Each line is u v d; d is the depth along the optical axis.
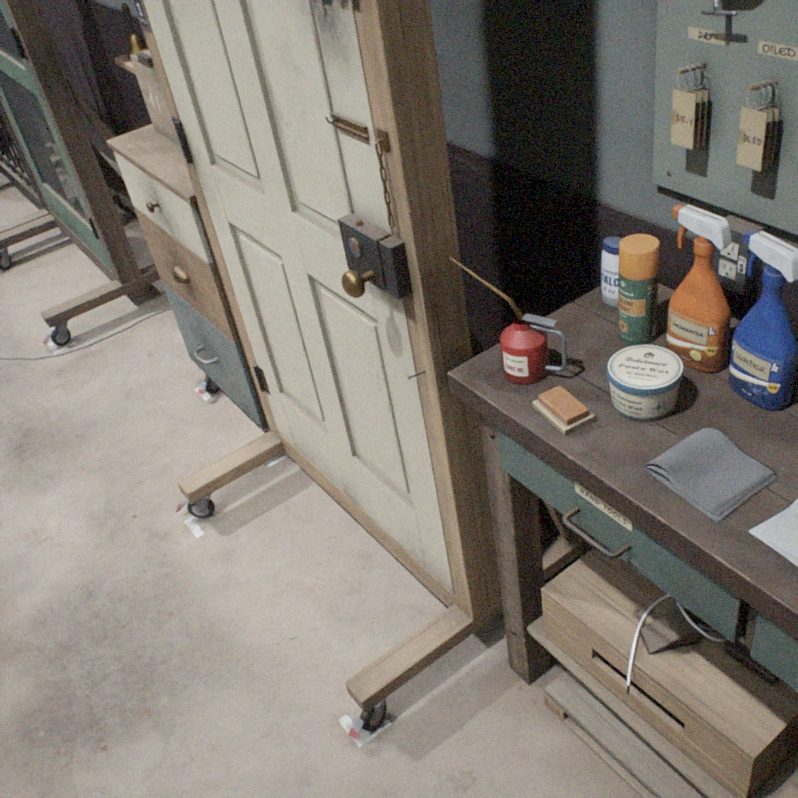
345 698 2.108
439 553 2.011
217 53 1.704
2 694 2.255
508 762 1.929
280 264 1.971
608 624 1.717
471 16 1.826
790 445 1.320
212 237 2.250
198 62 1.800
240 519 2.624
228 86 1.736
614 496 1.312
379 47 1.239
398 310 1.587
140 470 2.862
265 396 2.554
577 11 1.585
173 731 2.103
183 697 2.173
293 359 2.211
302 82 1.483
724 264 1.521
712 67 1.388
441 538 1.955
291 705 2.113
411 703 2.073
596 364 1.533
